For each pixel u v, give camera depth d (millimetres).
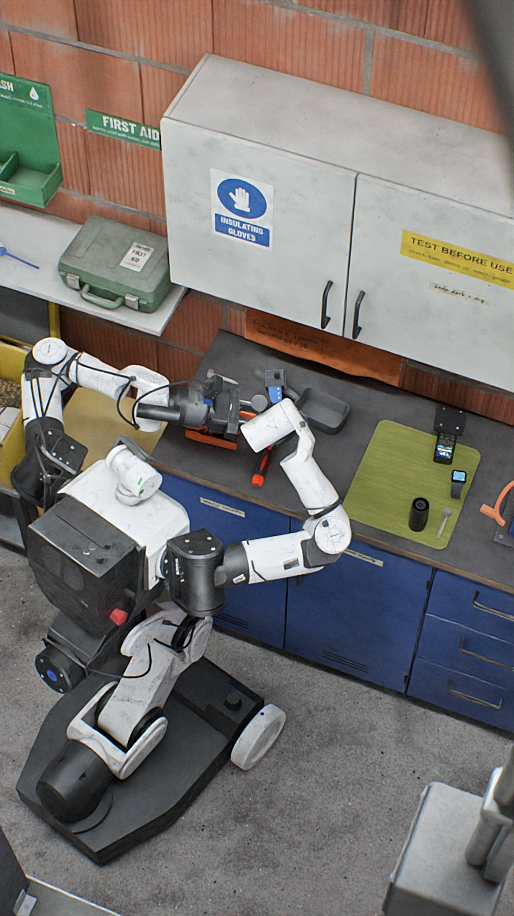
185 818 3827
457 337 2917
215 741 3776
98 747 3586
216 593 2853
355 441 3440
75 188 3406
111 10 2870
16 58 3105
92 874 3736
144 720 3616
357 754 3932
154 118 3094
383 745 3946
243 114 2755
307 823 3818
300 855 3767
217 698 3801
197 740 3778
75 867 3746
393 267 2822
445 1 2519
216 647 4121
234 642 4130
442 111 2742
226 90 2795
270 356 3587
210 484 3385
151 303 3297
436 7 2539
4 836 2561
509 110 203
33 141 3311
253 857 3764
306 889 3713
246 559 2845
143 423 3108
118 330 3836
